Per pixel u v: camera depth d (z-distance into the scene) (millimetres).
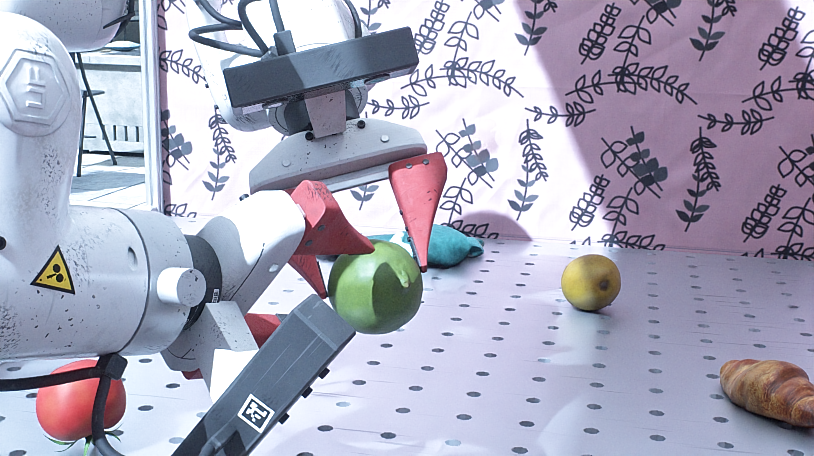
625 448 787
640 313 1126
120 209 518
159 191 1543
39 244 451
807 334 1071
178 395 872
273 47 738
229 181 1529
